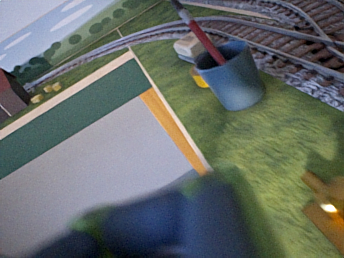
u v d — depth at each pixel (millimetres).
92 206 1486
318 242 169
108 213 89
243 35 454
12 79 868
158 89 466
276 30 401
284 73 318
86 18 1112
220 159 267
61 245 83
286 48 359
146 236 82
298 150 230
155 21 889
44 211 1442
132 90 803
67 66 971
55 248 82
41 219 1456
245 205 61
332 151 214
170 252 89
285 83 309
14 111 837
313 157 218
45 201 1421
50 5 1096
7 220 1420
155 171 1479
